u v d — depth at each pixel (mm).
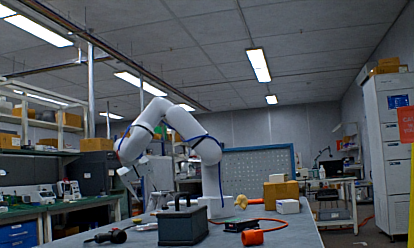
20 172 3239
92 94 4674
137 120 1407
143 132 1354
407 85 3747
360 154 8625
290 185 1450
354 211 4286
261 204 1715
